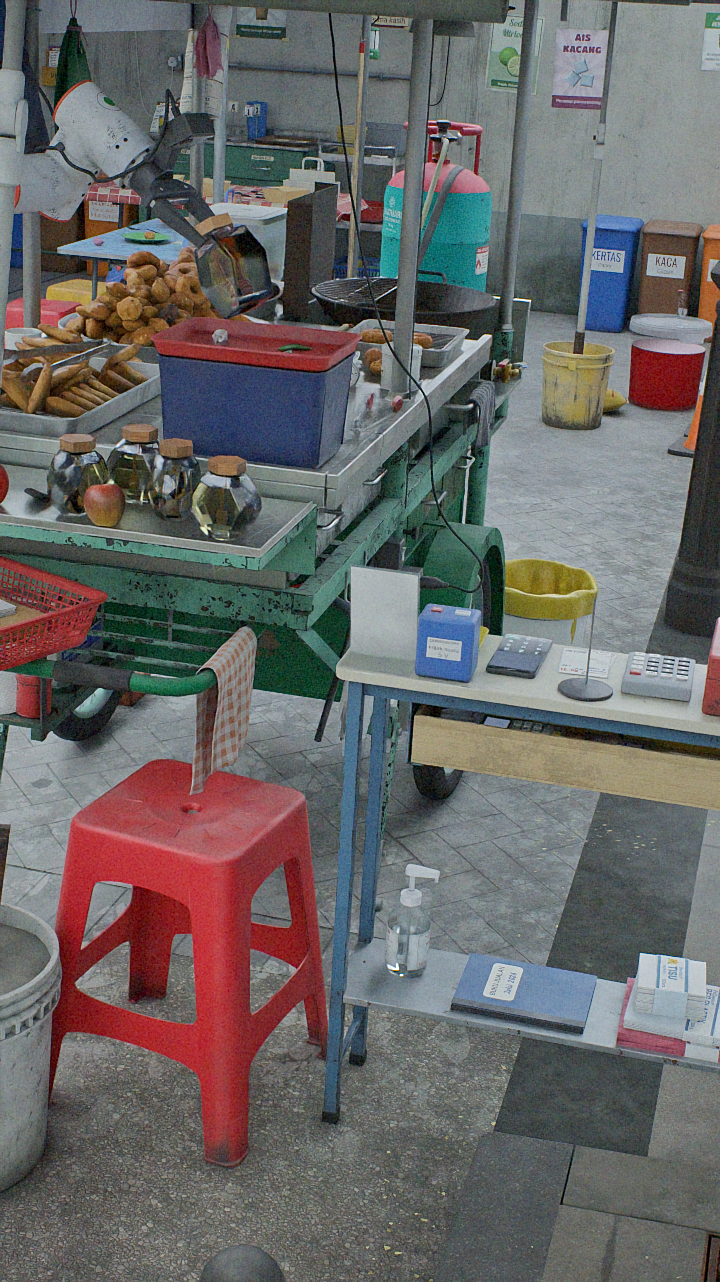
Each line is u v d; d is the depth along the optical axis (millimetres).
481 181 5193
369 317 4066
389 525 3324
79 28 3319
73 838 2759
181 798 2861
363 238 10507
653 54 9767
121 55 10521
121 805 2823
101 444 2858
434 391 3409
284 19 10211
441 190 5103
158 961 3192
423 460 3693
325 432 2841
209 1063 2741
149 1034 2775
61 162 2500
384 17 10066
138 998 3200
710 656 2486
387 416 3206
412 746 2652
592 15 9782
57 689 3416
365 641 2644
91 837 2743
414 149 3190
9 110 2268
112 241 6943
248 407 2804
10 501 2699
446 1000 2814
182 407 2833
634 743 2722
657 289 9711
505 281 4383
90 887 2763
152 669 3722
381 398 3364
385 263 5258
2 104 2270
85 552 2933
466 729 2621
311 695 3648
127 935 3102
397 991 2831
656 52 9760
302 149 9940
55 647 2699
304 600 2848
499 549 4063
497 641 2749
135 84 10556
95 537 2566
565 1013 2775
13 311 7020
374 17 10080
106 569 2920
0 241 2324
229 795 2880
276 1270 1023
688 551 5209
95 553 2929
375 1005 2799
